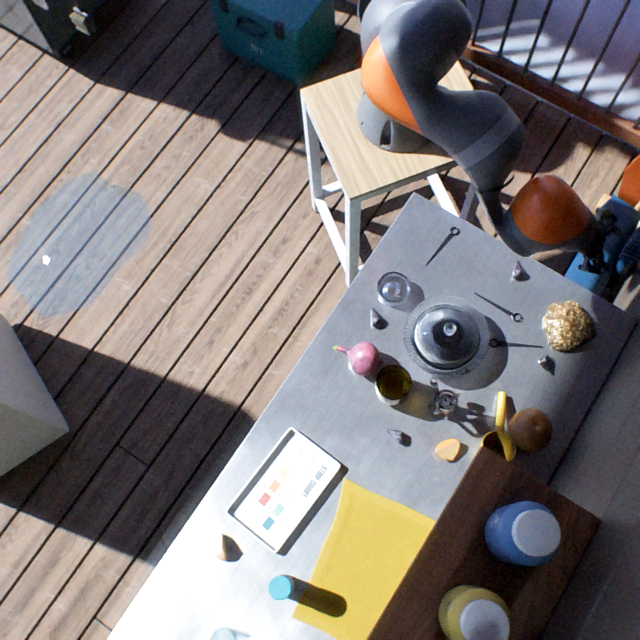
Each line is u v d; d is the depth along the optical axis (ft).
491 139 4.153
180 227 8.942
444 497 4.980
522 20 8.880
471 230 5.591
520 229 4.433
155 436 8.148
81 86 9.639
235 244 8.846
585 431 4.878
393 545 4.882
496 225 4.534
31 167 9.279
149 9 9.997
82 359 8.456
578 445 4.831
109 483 8.002
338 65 9.603
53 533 7.893
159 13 9.970
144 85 9.608
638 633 2.345
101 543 7.805
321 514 4.972
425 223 5.622
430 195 8.979
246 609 4.798
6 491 8.010
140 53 9.771
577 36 8.640
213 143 9.296
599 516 3.470
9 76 9.731
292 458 5.082
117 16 9.980
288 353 8.397
